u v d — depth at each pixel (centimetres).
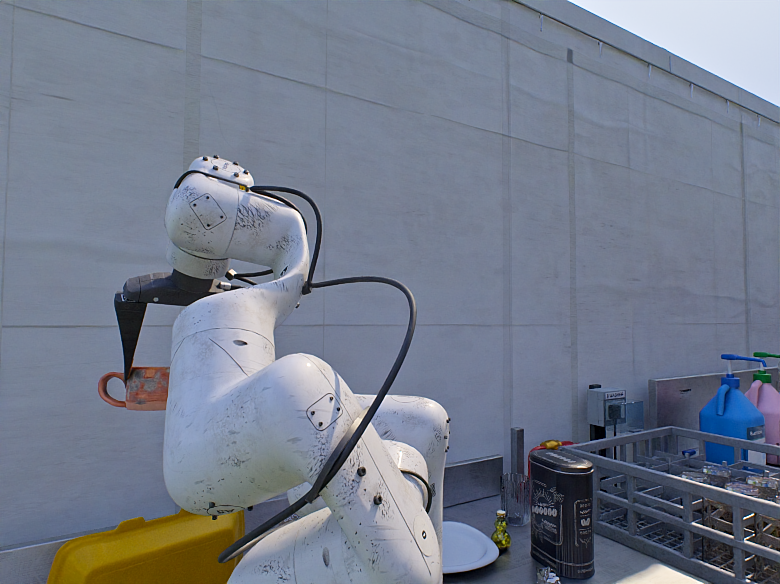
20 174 88.3
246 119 109.1
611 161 177.2
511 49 153.2
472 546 98.6
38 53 90.2
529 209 154.9
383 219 127.2
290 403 30.7
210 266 58.9
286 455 30.1
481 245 143.7
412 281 131.0
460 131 141.2
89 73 94.3
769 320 235.2
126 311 60.2
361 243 123.4
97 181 94.4
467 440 137.7
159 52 100.8
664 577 88.4
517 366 149.2
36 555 78.8
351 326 120.7
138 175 98.1
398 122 131.0
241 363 37.2
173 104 101.8
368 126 125.9
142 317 61.8
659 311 189.5
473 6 146.2
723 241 217.2
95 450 92.3
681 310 197.2
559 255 161.2
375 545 30.3
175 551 59.9
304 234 51.9
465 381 138.2
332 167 119.7
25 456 87.0
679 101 202.0
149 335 98.0
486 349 142.9
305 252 50.1
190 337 38.4
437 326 134.2
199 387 35.3
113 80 96.4
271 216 51.3
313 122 117.6
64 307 90.9
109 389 94.0
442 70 138.4
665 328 190.9
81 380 91.8
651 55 194.7
